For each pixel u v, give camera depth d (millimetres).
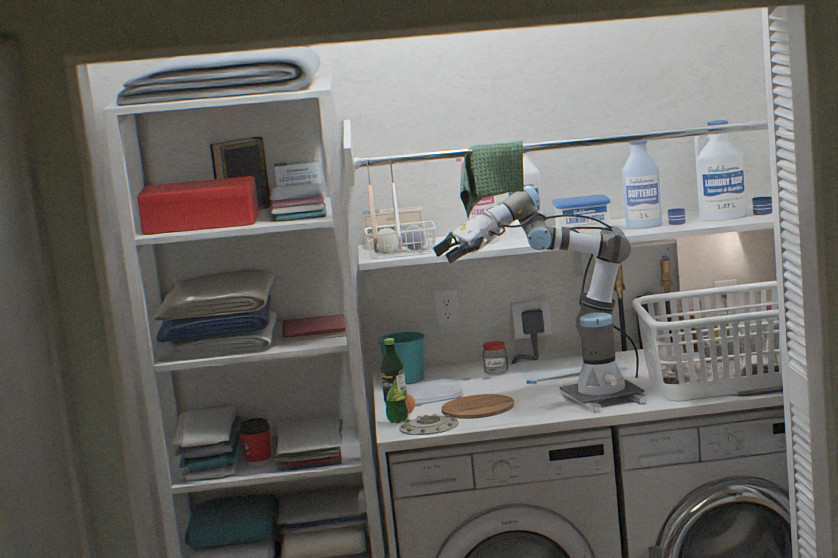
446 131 5316
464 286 5432
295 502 5326
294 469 5087
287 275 5331
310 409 5436
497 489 4905
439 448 4859
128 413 2478
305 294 5354
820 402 2668
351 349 5011
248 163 5121
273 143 5237
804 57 2534
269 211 5128
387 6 2409
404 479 4849
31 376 2212
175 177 5211
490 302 5457
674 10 2475
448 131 5317
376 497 5120
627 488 4970
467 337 5469
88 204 2398
